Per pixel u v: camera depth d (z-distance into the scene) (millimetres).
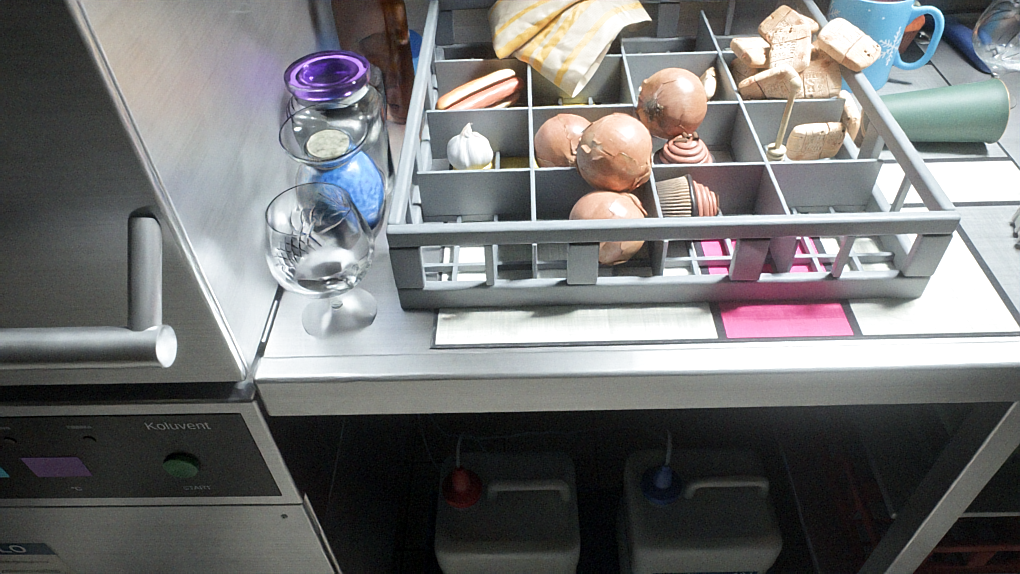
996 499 923
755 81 814
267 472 740
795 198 766
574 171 743
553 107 825
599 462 1572
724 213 780
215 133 588
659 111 760
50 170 480
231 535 847
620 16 873
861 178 747
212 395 662
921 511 852
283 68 758
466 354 647
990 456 745
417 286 680
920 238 638
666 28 1007
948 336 653
